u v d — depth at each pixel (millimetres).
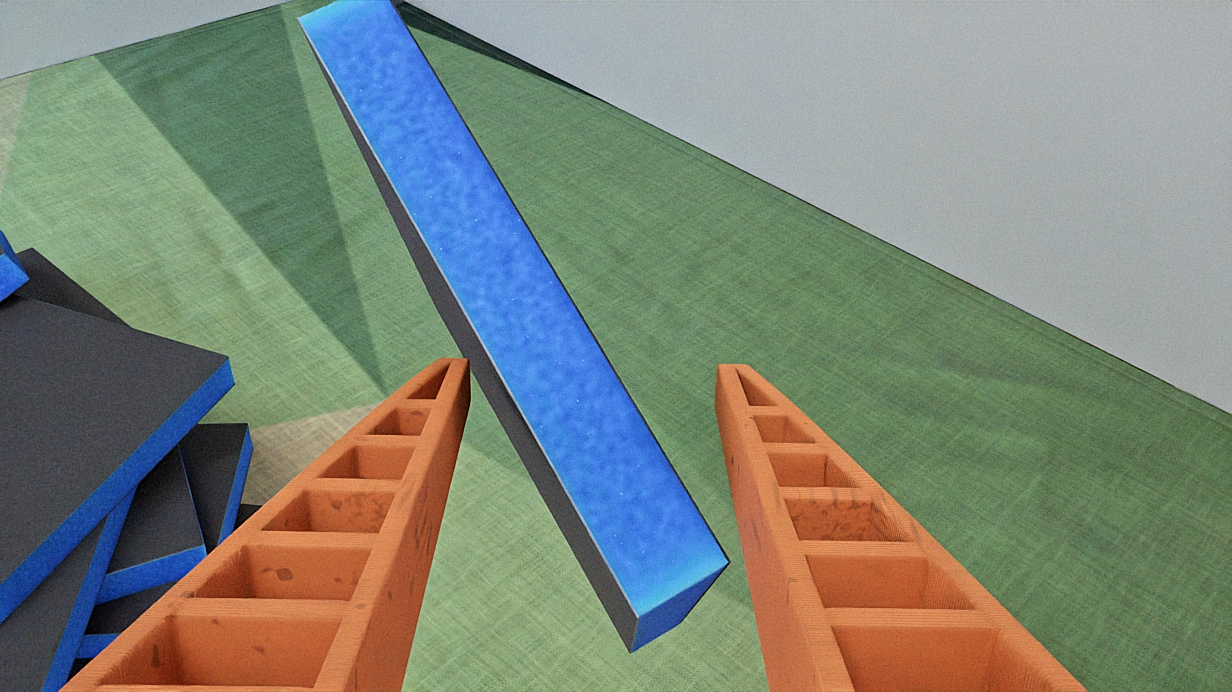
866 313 591
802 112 649
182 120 712
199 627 88
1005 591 446
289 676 90
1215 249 512
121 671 81
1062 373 560
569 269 607
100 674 80
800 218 663
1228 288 516
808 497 113
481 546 448
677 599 142
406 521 105
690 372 543
